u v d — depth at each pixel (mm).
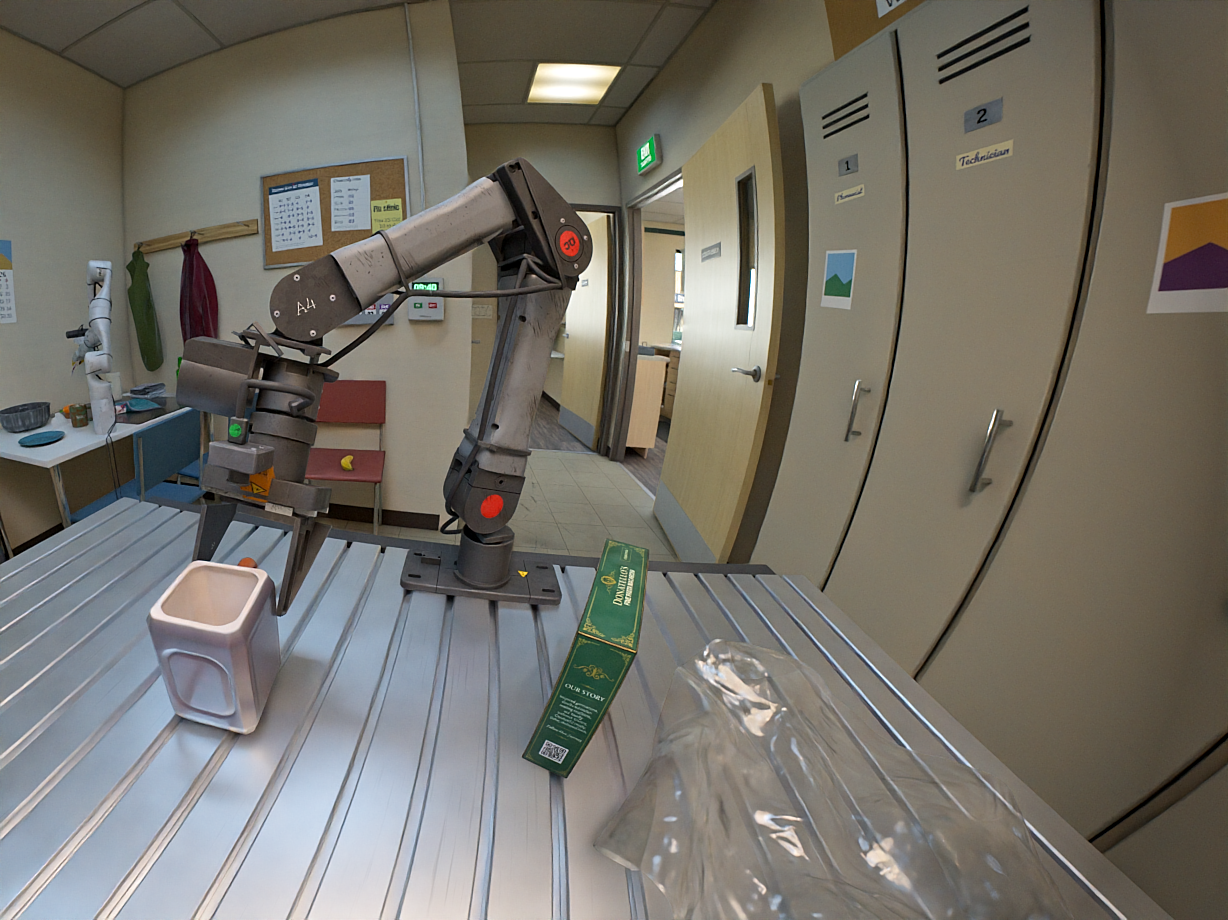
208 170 2068
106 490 2437
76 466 2201
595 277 2997
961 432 215
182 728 265
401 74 1576
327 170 1837
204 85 1930
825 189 453
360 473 1772
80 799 194
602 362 2967
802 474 609
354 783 227
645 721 214
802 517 592
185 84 1966
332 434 2207
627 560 237
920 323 283
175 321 2394
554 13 1306
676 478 1710
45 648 335
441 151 1631
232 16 1547
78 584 446
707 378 1420
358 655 342
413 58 1518
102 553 519
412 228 312
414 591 429
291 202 1946
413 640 355
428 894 140
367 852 170
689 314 1625
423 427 2015
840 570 447
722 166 1071
